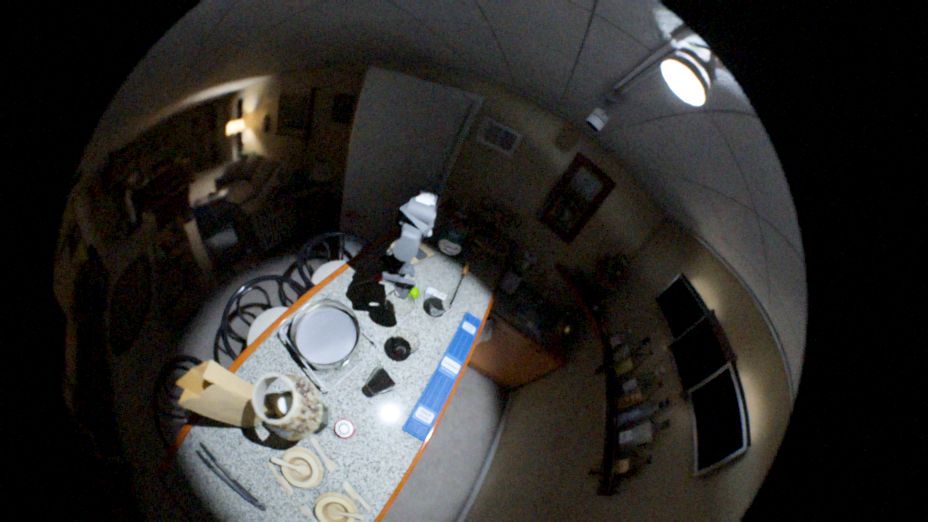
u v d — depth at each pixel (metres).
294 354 0.583
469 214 1.538
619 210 0.953
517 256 1.659
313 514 0.303
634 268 1.019
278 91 1.229
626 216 0.941
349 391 0.587
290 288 1.810
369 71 0.559
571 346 1.440
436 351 0.782
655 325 0.668
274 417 0.440
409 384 0.670
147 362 0.548
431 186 1.555
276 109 1.463
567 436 0.898
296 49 0.400
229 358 1.173
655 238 0.828
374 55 0.742
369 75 0.582
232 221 1.435
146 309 0.723
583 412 0.909
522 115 0.907
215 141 2.505
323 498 0.333
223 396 0.235
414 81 0.714
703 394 0.191
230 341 1.252
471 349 0.836
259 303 1.579
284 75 1.025
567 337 1.567
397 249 0.458
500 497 0.953
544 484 0.762
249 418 0.353
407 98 0.807
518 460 1.125
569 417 0.995
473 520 0.926
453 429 1.562
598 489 0.384
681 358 0.374
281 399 0.306
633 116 0.246
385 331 0.761
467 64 0.655
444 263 1.117
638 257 0.999
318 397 0.355
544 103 0.759
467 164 1.350
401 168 1.264
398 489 0.440
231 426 0.349
